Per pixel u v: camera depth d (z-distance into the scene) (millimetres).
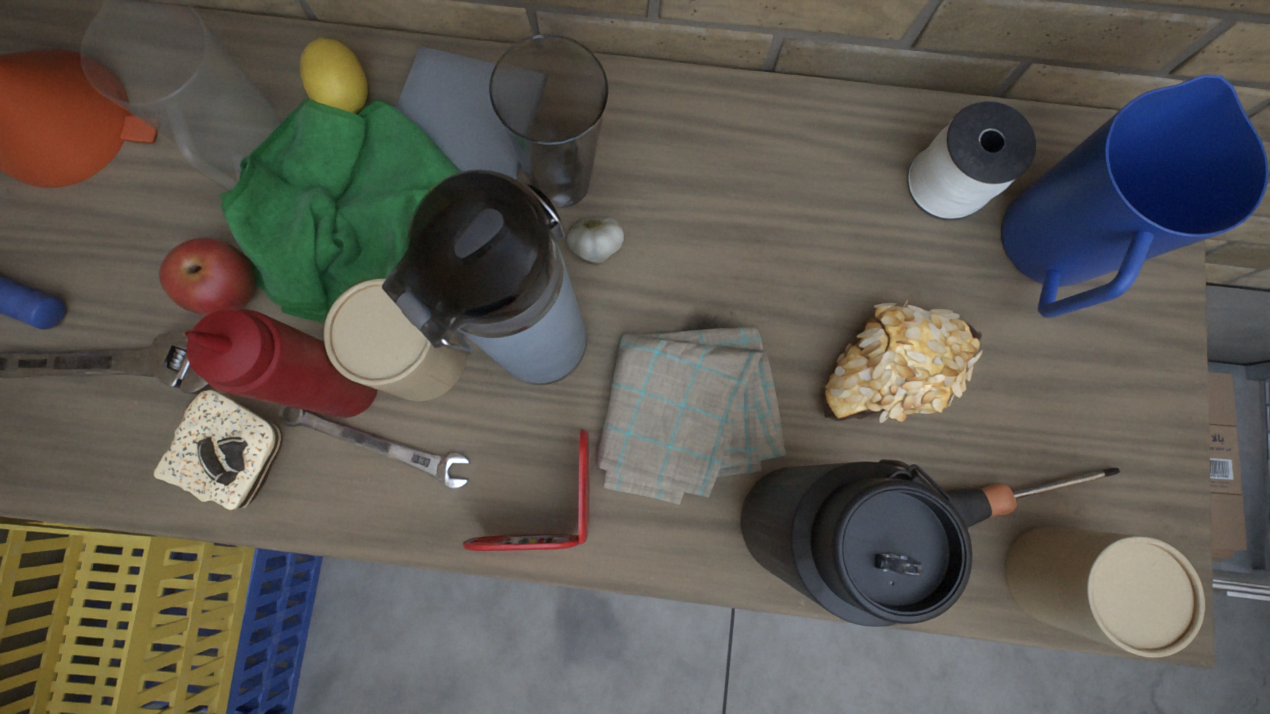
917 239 596
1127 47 546
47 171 584
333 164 579
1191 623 451
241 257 549
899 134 613
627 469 546
